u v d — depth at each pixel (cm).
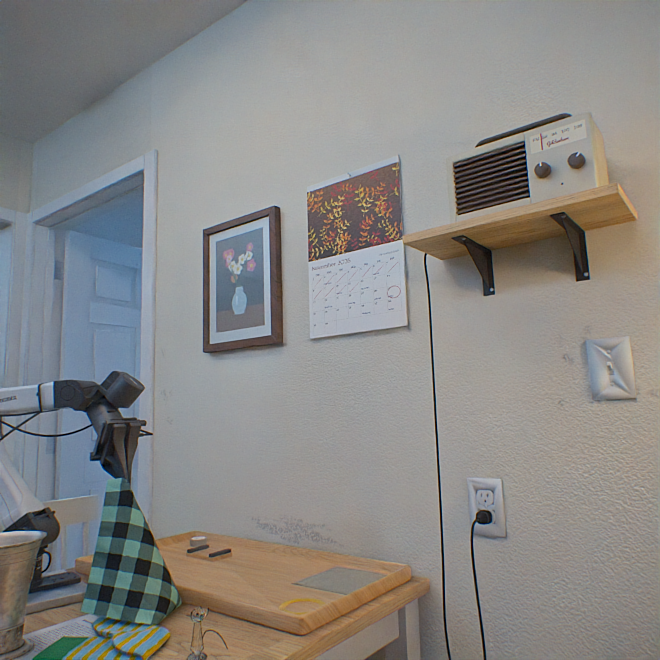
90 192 214.3
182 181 181.4
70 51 191.6
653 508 92.0
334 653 92.9
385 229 129.6
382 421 125.6
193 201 176.7
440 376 118.1
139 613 91.1
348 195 137.5
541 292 106.9
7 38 184.2
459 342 116.2
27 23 177.5
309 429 138.3
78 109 227.6
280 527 140.7
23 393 112.4
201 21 179.0
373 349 129.2
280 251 150.2
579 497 99.1
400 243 126.6
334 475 132.2
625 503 94.6
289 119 154.0
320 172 145.0
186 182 180.0
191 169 179.1
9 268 239.6
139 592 92.9
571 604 98.1
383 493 123.6
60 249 251.3
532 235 104.6
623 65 102.1
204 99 178.7
